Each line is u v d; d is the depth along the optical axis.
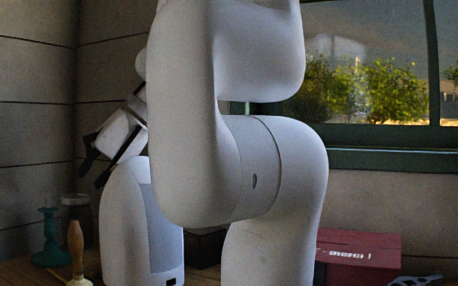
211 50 0.258
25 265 0.675
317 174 0.323
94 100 1.025
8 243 0.841
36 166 0.942
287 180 0.300
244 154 0.273
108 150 0.732
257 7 0.306
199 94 0.254
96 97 1.020
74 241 0.502
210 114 0.254
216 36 0.262
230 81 0.289
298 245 0.315
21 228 0.887
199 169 0.253
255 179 0.278
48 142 0.980
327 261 0.462
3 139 0.837
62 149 1.029
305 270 0.321
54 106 0.996
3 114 0.834
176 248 0.648
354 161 0.702
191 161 0.255
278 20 0.312
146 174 0.604
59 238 1.013
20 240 0.880
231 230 0.358
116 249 0.587
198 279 0.688
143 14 0.937
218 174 0.256
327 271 0.464
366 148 0.739
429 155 0.636
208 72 0.256
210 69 0.256
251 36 0.284
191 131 0.256
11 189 0.861
